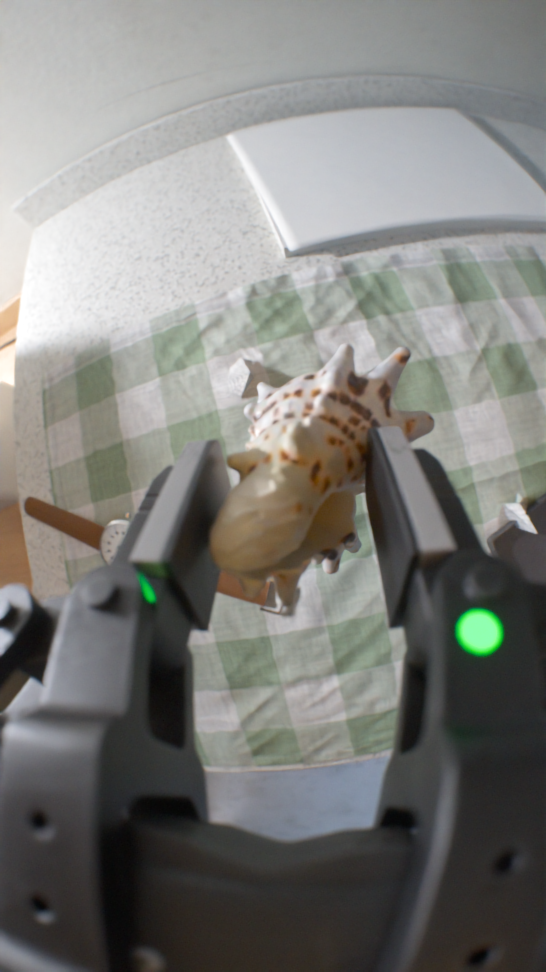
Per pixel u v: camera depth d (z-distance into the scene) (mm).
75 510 235
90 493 233
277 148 220
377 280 206
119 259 250
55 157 211
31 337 263
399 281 203
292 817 361
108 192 268
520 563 173
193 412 222
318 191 208
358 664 191
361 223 200
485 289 191
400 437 63
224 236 232
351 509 96
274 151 220
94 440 236
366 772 352
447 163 189
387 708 184
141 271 244
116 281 248
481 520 183
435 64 138
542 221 171
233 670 205
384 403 76
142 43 107
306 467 69
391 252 206
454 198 187
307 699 194
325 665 194
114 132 211
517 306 185
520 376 184
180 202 245
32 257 281
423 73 156
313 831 352
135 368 234
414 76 164
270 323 217
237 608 207
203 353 224
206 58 144
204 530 63
